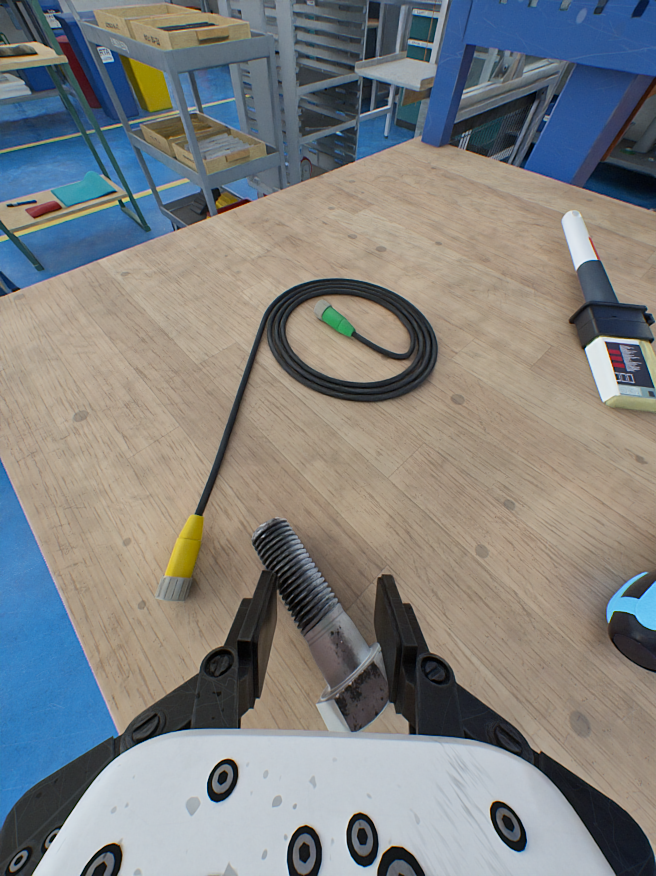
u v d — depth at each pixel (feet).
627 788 0.390
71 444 0.639
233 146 4.517
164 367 0.752
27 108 10.949
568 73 8.313
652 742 0.412
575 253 0.927
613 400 0.685
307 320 0.847
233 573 0.514
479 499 0.584
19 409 0.684
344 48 5.206
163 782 0.171
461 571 0.518
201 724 0.238
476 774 0.179
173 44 3.303
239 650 0.312
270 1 12.881
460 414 0.686
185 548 0.489
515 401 0.706
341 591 0.501
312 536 0.546
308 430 0.661
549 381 0.738
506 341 0.808
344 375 0.743
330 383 0.710
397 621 0.340
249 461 0.622
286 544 0.466
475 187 1.286
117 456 0.625
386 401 0.703
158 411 0.684
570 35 1.009
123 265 0.975
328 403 0.699
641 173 8.429
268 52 3.744
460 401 0.705
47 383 0.723
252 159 4.584
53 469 0.610
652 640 0.397
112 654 0.456
